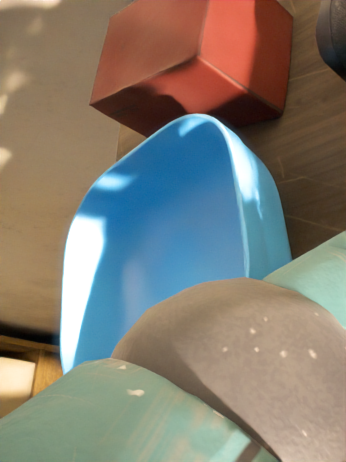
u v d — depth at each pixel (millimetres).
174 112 241
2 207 790
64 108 548
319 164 204
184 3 213
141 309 239
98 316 231
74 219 238
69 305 224
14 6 423
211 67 200
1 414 1494
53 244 924
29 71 496
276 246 172
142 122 257
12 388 1533
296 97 224
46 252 965
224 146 209
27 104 545
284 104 226
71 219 817
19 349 1636
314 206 200
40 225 847
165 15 222
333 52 178
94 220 242
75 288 230
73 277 231
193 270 230
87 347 220
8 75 504
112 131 582
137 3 245
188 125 202
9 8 425
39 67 490
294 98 225
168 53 211
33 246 940
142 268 249
